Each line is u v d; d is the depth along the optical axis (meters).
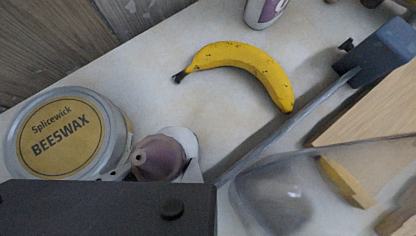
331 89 0.232
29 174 0.176
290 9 0.305
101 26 0.269
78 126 0.189
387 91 0.250
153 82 0.260
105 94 0.252
